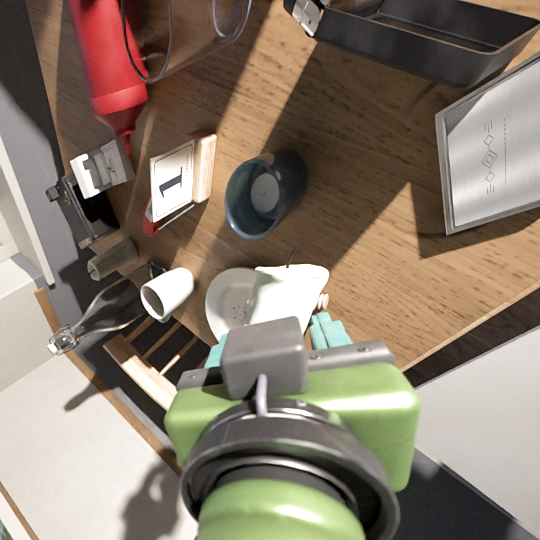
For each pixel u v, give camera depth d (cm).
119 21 30.5
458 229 23.8
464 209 22.9
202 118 34.6
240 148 33.5
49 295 103.6
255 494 7.8
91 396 120.5
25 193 75.2
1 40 54.2
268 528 6.9
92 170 50.6
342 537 6.9
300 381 10.4
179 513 100.6
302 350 9.8
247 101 30.1
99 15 29.9
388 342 34.5
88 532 97.9
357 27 16.7
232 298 48.6
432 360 95.6
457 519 99.8
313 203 31.3
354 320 35.9
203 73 31.5
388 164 25.1
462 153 21.3
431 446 40.5
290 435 8.0
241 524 7.3
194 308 59.5
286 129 29.0
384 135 24.2
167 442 111.8
